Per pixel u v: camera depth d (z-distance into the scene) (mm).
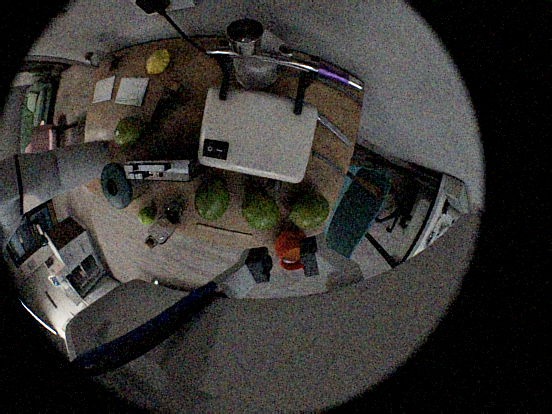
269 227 221
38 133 456
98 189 305
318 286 1363
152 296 54
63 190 157
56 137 738
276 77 194
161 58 185
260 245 292
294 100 154
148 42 201
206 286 51
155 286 64
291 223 272
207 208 215
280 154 172
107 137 260
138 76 217
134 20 111
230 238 294
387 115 251
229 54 105
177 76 216
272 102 156
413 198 901
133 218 1320
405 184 929
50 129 660
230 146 175
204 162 185
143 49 198
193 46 196
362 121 402
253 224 220
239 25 75
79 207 1467
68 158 160
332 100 203
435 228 268
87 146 214
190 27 164
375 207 245
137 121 210
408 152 382
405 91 120
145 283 68
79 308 994
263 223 214
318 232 273
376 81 160
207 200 213
